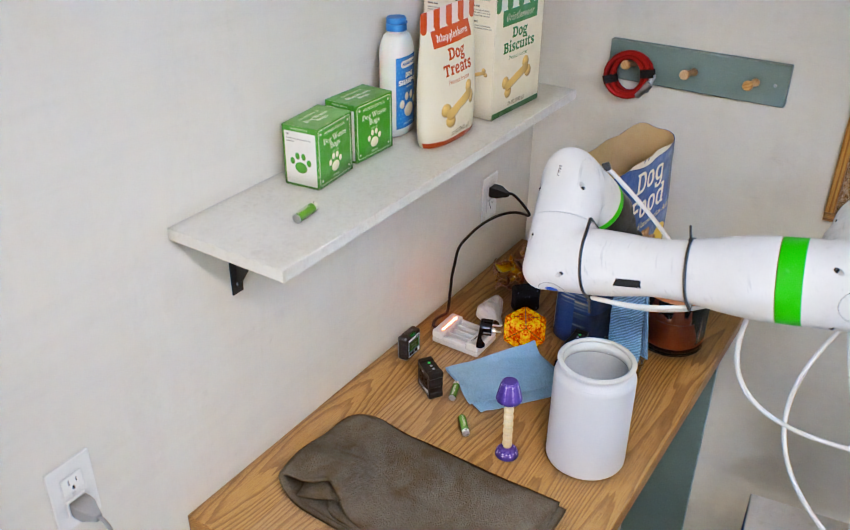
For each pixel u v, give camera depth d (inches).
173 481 54.08
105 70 41.35
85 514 46.37
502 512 54.92
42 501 45.60
